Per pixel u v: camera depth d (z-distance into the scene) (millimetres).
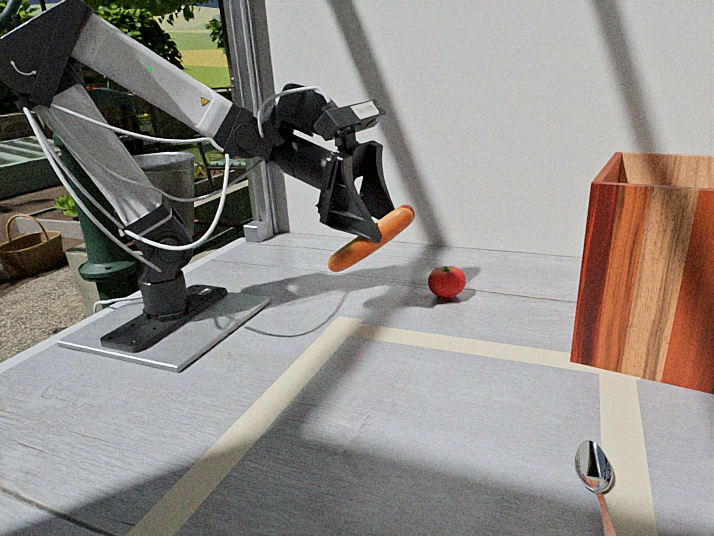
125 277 1580
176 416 567
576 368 615
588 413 538
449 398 573
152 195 685
